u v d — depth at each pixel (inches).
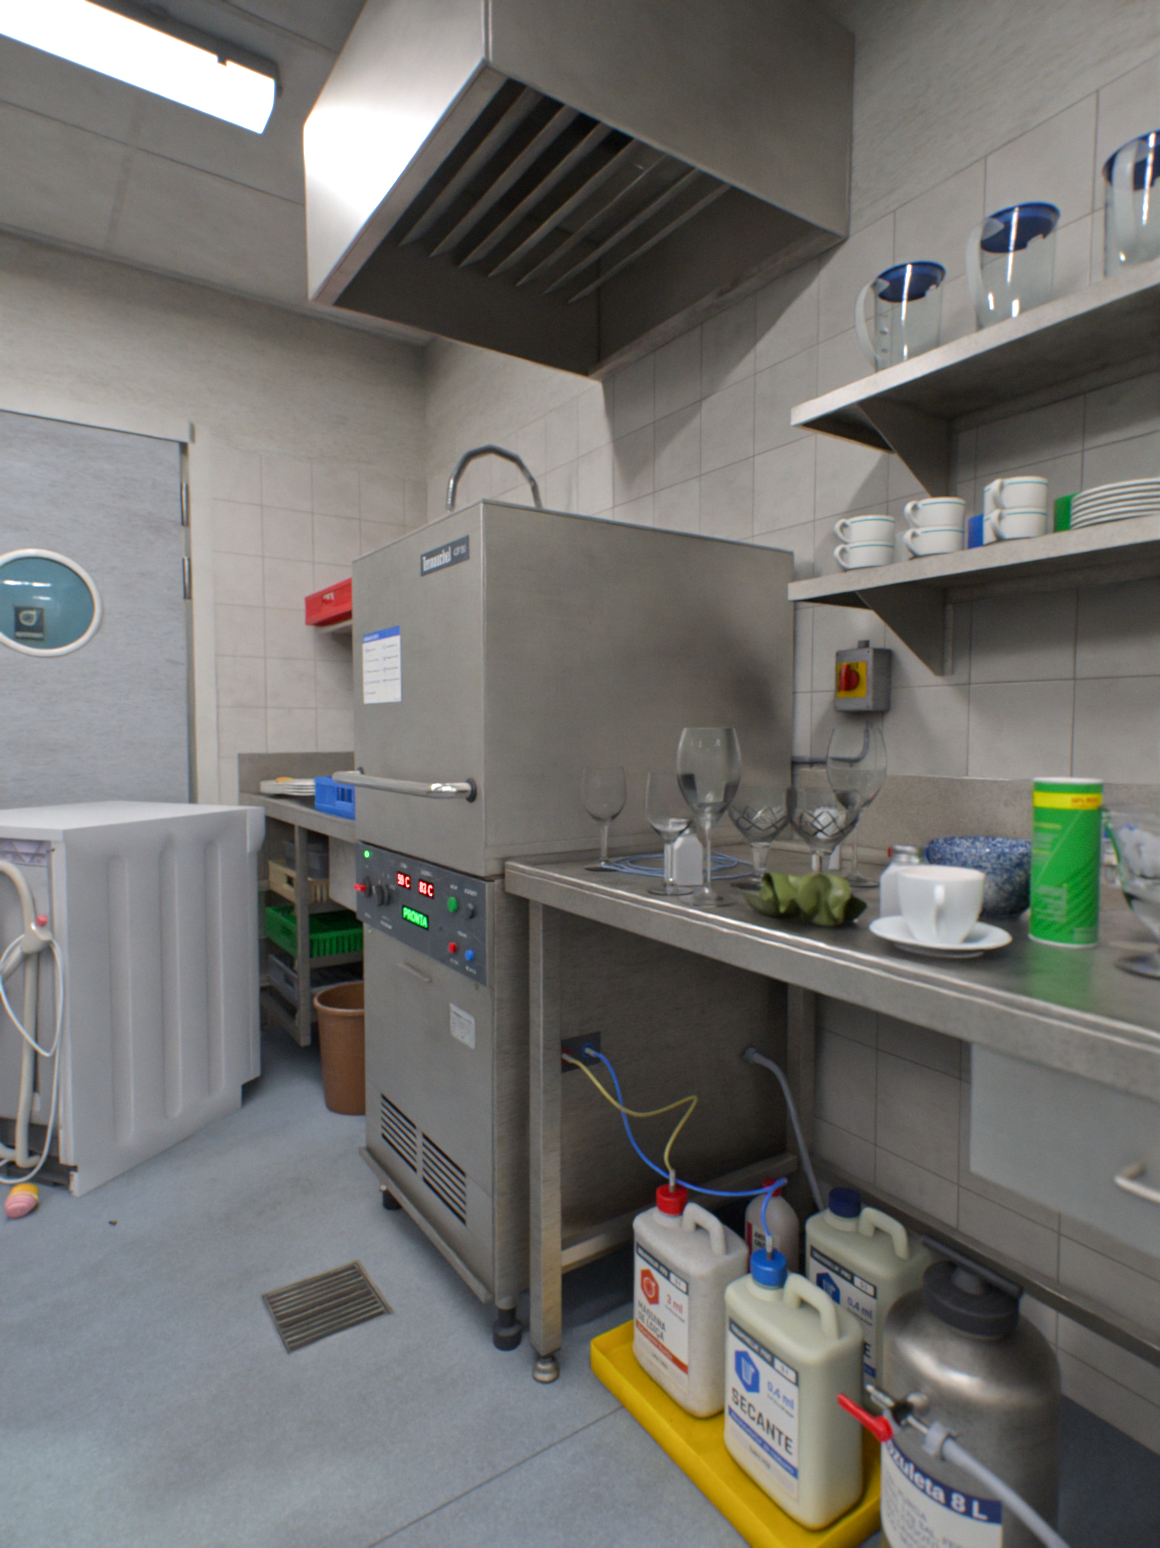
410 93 58.17
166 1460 51.80
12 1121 84.00
